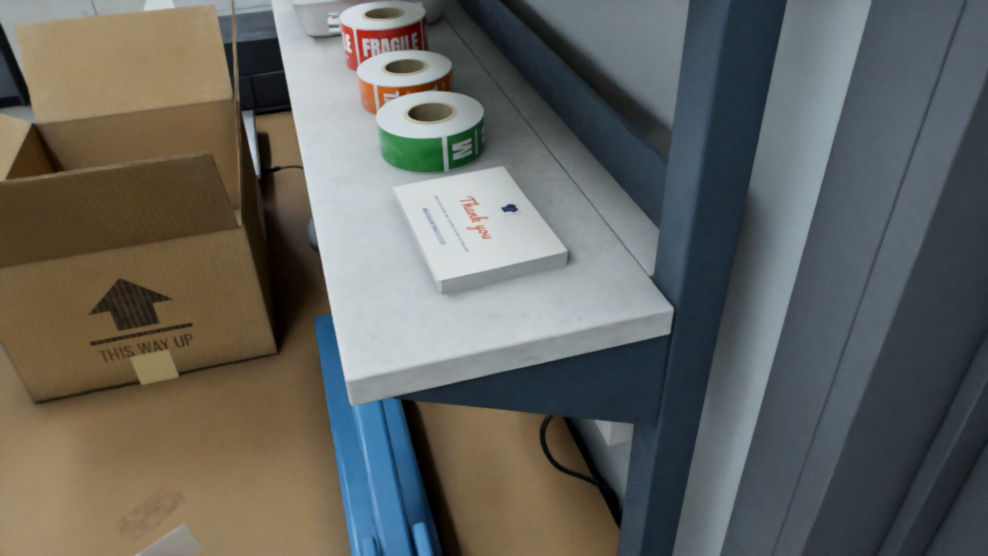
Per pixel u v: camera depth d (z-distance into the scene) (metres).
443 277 0.471
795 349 0.454
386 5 0.802
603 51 0.671
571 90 0.639
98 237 0.842
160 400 0.966
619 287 0.476
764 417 0.503
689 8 0.379
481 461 0.870
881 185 0.360
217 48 1.207
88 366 0.952
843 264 0.397
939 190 0.327
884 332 0.377
